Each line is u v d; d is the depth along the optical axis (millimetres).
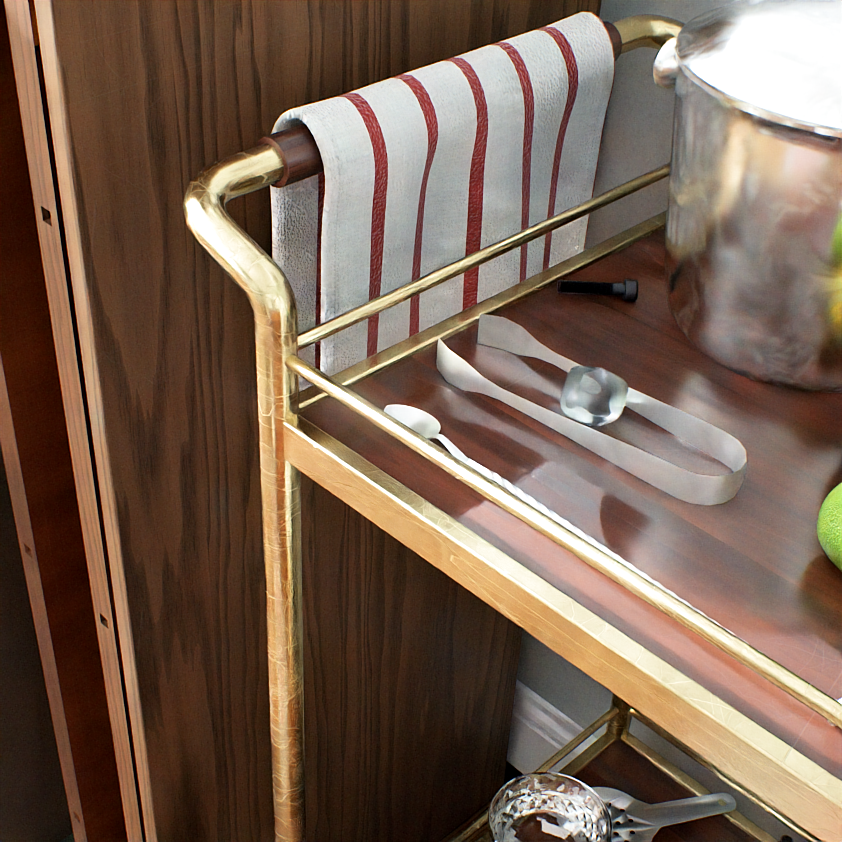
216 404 881
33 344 920
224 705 1050
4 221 857
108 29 691
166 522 901
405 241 798
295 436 692
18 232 869
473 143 798
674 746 1325
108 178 735
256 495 956
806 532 645
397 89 755
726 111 662
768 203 669
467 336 775
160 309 807
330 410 711
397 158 754
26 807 1323
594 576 615
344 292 777
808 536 643
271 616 785
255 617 1024
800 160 646
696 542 636
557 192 899
